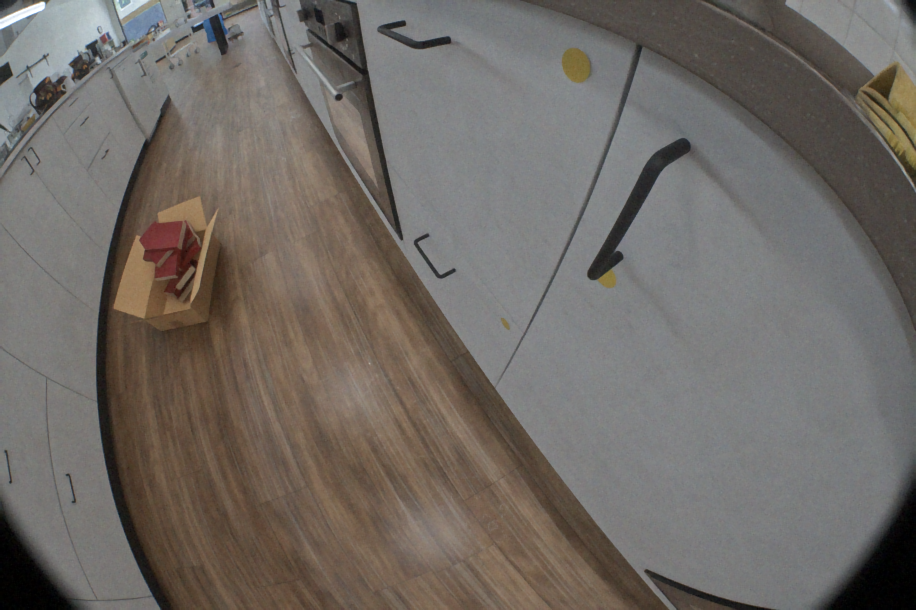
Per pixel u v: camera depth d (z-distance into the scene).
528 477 0.686
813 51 0.214
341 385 0.847
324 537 0.576
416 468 0.711
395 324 0.961
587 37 0.138
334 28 0.472
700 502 0.183
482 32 0.208
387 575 0.519
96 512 0.277
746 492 0.127
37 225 0.501
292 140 1.590
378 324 0.962
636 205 0.131
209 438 0.709
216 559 0.457
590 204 0.206
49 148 0.584
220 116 1.928
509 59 0.201
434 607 0.458
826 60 0.196
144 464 0.594
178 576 0.356
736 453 0.139
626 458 0.297
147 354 0.853
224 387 0.817
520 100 0.216
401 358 0.897
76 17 2.155
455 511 0.639
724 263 0.126
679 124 0.120
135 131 1.583
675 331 0.176
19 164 0.364
